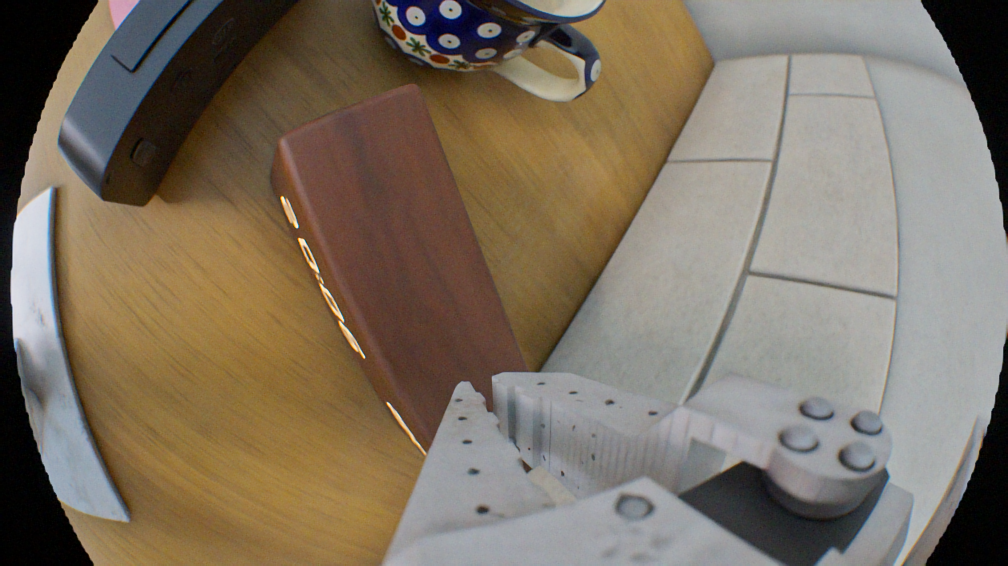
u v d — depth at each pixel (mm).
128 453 99
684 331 192
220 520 132
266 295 147
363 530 185
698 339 183
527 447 86
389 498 193
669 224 248
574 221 245
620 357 209
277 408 154
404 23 121
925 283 102
